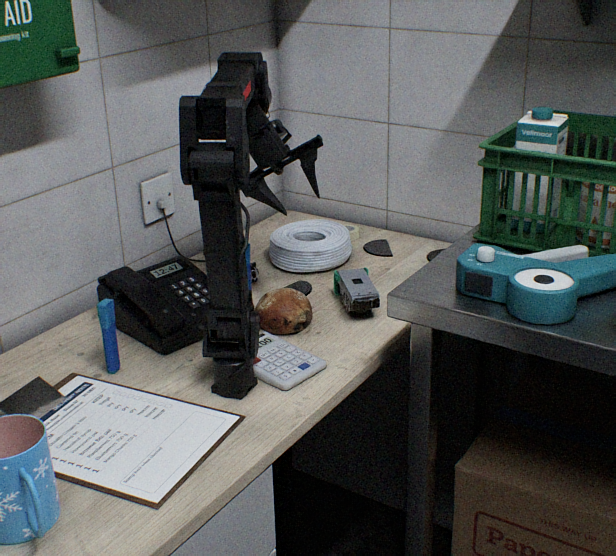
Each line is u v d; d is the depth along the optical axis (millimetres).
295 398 1293
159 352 1428
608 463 1442
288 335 1479
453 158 1798
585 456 1461
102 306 1317
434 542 2081
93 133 1530
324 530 2128
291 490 2273
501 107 1700
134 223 1667
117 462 1148
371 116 1871
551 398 1630
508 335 1186
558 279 1197
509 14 1626
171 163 1722
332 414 2204
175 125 1709
